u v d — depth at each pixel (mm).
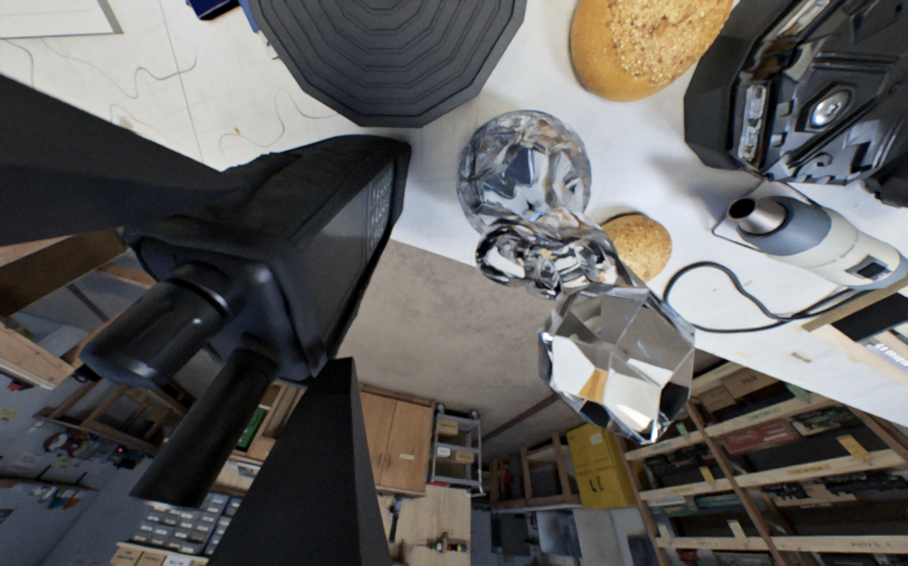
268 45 120
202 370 2717
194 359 2518
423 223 205
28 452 2014
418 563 1875
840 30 66
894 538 837
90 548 2477
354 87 94
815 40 69
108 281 1668
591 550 2171
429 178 178
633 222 168
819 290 211
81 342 976
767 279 209
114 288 1726
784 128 89
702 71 112
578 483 2567
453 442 2746
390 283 1462
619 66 103
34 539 2162
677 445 1826
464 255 224
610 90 115
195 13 107
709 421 1947
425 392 2457
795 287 212
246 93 142
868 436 1149
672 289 229
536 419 2810
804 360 297
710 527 1677
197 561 1370
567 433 2991
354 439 53
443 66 87
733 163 124
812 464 1132
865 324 203
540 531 2731
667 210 175
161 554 1323
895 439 919
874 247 131
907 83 71
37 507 2153
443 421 2549
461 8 75
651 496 1871
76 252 1102
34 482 1962
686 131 136
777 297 223
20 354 735
